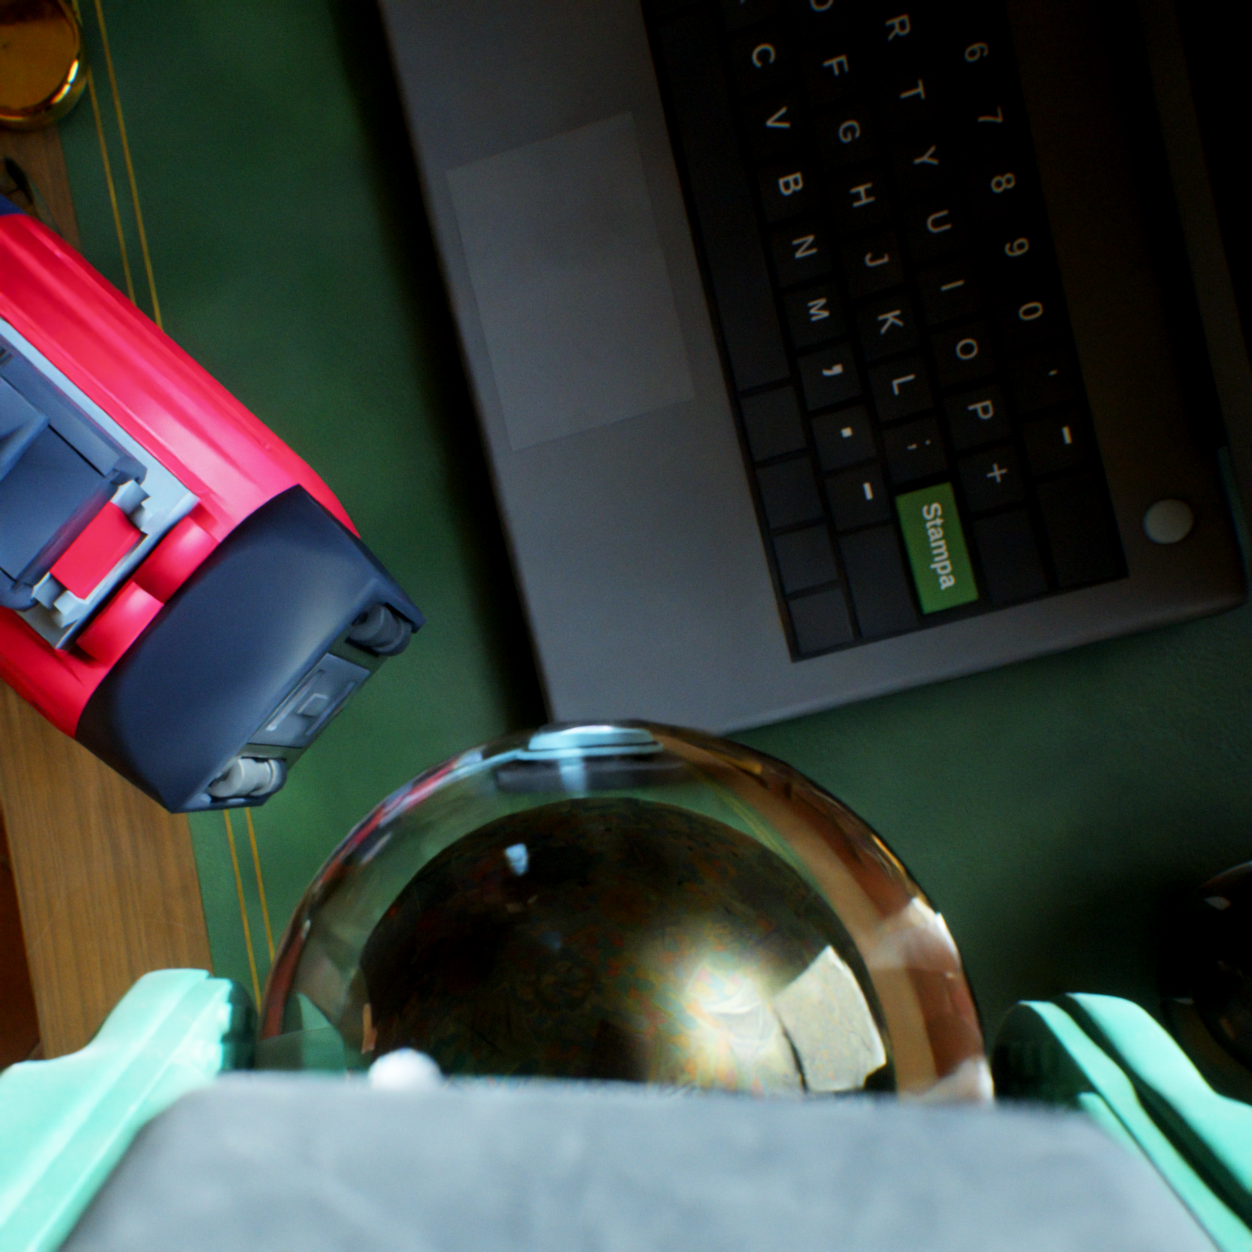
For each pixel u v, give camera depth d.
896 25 0.433
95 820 0.485
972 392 0.432
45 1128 0.102
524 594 0.450
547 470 0.448
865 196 0.435
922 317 0.434
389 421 0.471
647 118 0.443
